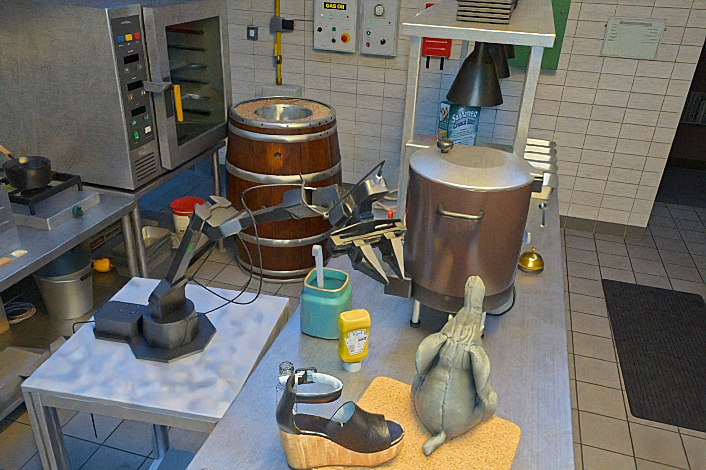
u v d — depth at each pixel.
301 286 3.303
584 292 3.389
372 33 3.861
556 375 1.345
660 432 2.428
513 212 1.275
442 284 1.346
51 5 2.296
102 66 2.351
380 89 4.095
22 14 2.350
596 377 2.718
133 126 2.502
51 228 2.295
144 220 3.535
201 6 2.761
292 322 1.481
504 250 1.314
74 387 1.301
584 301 3.302
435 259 1.328
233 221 1.188
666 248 3.948
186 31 3.038
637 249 3.915
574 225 4.130
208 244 3.700
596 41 3.593
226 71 3.090
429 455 1.111
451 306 1.364
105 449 2.216
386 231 1.028
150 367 1.370
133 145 2.523
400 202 1.722
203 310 1.585
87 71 2.380
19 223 2.315
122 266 2.934
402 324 1.495
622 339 2.988
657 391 2.647
